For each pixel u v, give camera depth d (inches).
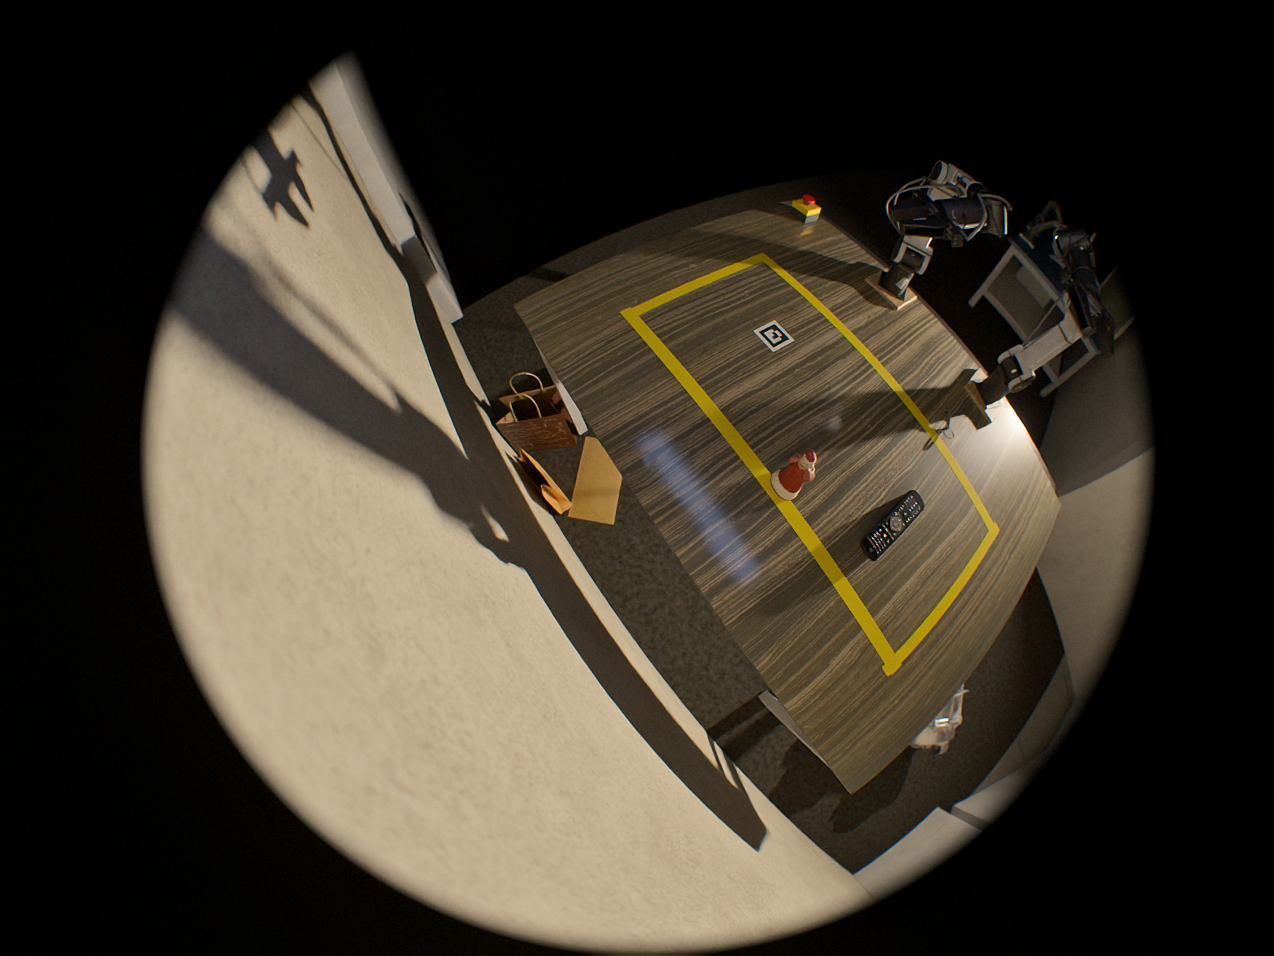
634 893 5.40
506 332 69.39
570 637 23.80
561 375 29.55
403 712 6.02
